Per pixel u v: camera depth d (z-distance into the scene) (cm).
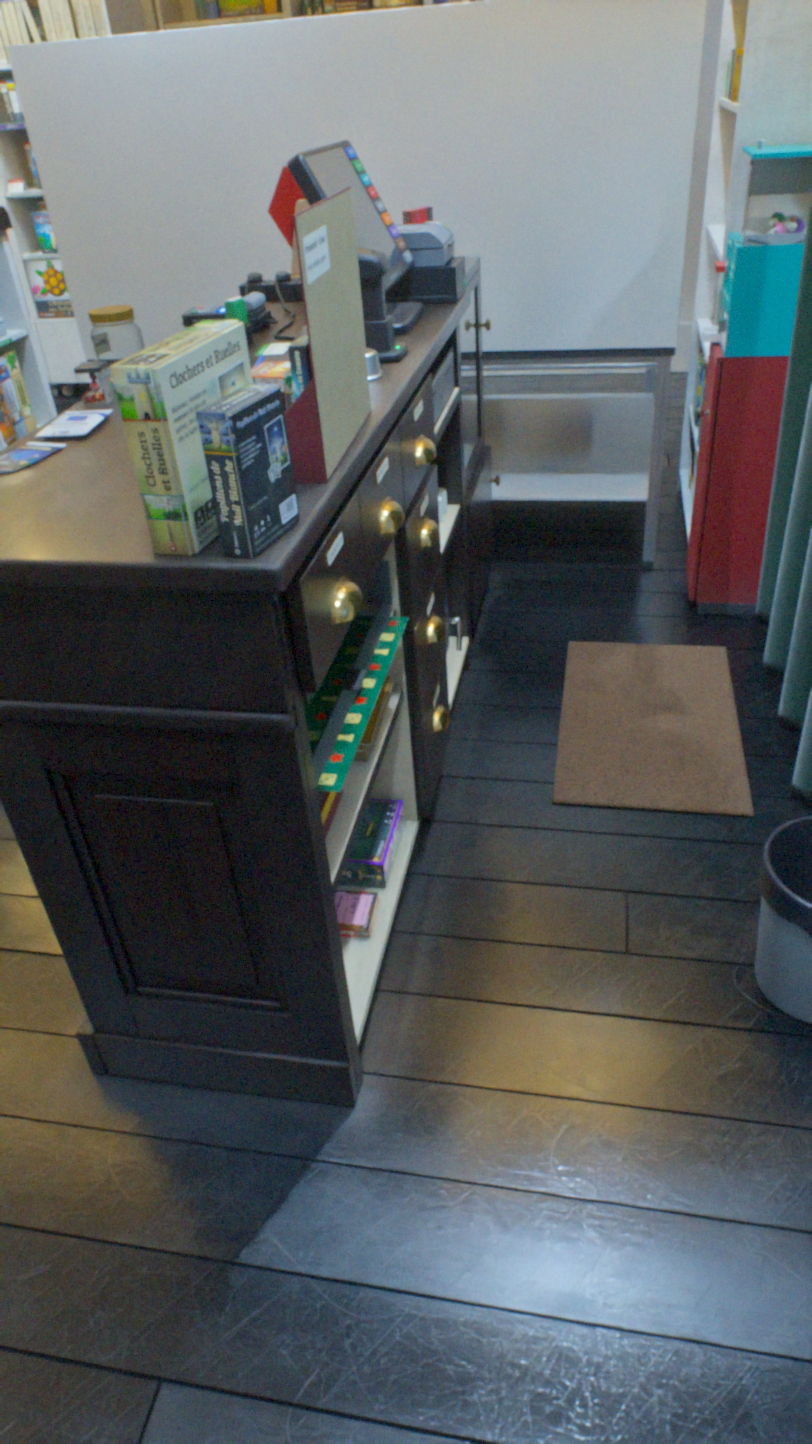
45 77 266.0
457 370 222.0
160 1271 136.8
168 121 266.4
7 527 112.4
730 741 232.2
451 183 261.7
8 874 210.1
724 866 197.5
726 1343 124.5
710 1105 152.8
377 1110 155.9
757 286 234.2
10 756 125.5
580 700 251.5
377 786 195.6
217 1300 133.0
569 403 398.2
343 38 247.4
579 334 277.6
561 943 183.1
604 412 384.8
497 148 254.9
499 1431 118.0
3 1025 175.5
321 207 110.9
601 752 231.9
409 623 173.3
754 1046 161.3
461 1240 137.6
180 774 121.7
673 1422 117.6
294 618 109.6
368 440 132.4
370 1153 149.7
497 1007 171.5
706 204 314.0
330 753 135.3
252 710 112.9
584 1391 121.0
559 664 268.5
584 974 176.4
